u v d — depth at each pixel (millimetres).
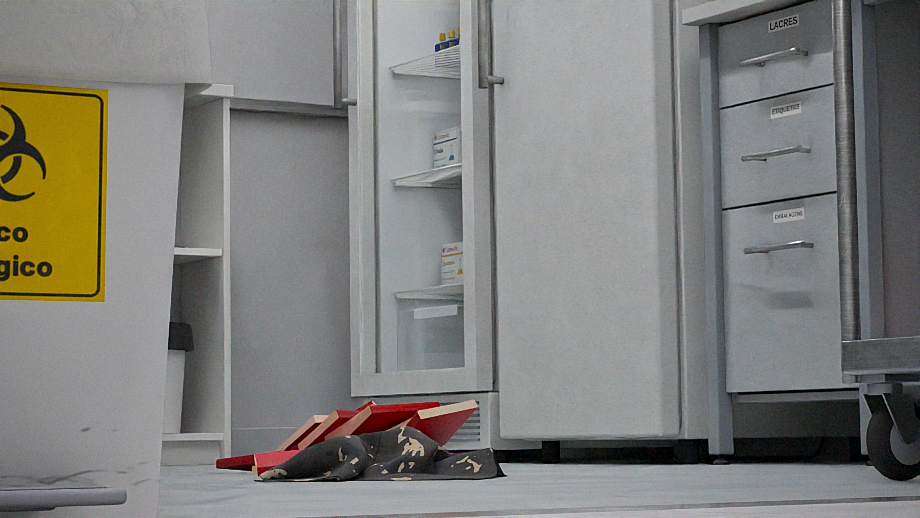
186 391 5478
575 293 4449
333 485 2792
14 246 1176
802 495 2072
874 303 3769
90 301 1198
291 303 5706
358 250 5280
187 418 5468
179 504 2062
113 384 1204
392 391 5110
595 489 2403
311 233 5754
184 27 1223
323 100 5805
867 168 3785
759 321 4056
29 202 1181
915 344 2513
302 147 5760
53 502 1116
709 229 4166
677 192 4265
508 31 4709
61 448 1187
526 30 4645
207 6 5647
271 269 5683
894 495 2032
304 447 3888
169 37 1217
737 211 4124
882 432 2599
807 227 3945
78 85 1198
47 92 1188
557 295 4507
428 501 2043
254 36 5712
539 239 4574
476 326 4792
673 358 4212
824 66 3918
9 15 1159
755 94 4088
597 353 4373
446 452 3173
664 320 4208
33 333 1181
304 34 5791
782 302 4000
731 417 4139
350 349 5787
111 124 1208
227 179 5328
